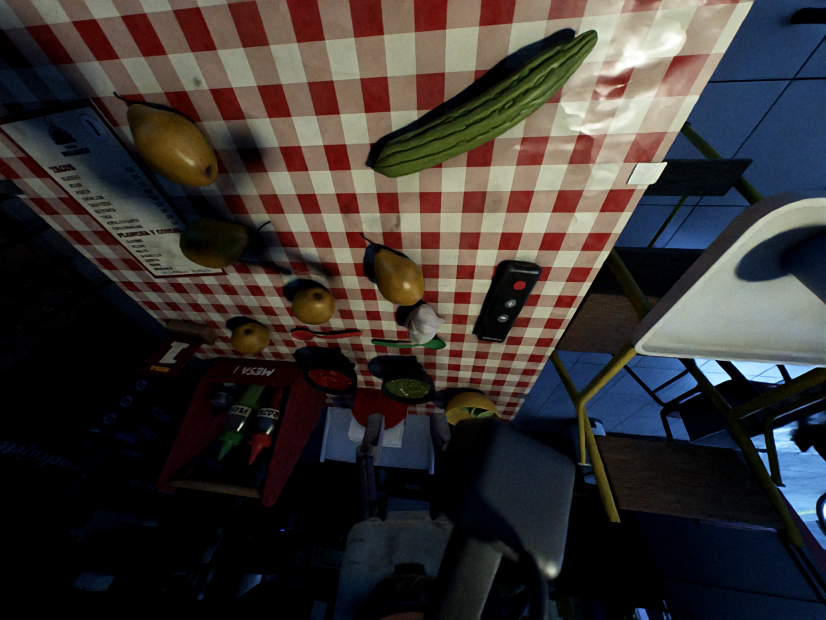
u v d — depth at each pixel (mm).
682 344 395
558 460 59
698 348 394
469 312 428
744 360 382
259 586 6165
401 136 246
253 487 506
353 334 494
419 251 355
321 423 3077
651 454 534
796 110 739
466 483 55
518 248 334
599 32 197
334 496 4846
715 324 360
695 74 207
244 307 487
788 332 356
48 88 266
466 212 309
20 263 1374
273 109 257
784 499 1974
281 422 532
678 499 481
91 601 3466
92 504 1718
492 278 373
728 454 528
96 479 1425
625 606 1903
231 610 6134
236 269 419
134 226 378
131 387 1915
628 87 217
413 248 353
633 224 1017
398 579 94
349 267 389
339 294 433
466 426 70
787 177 852
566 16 194
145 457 1681
